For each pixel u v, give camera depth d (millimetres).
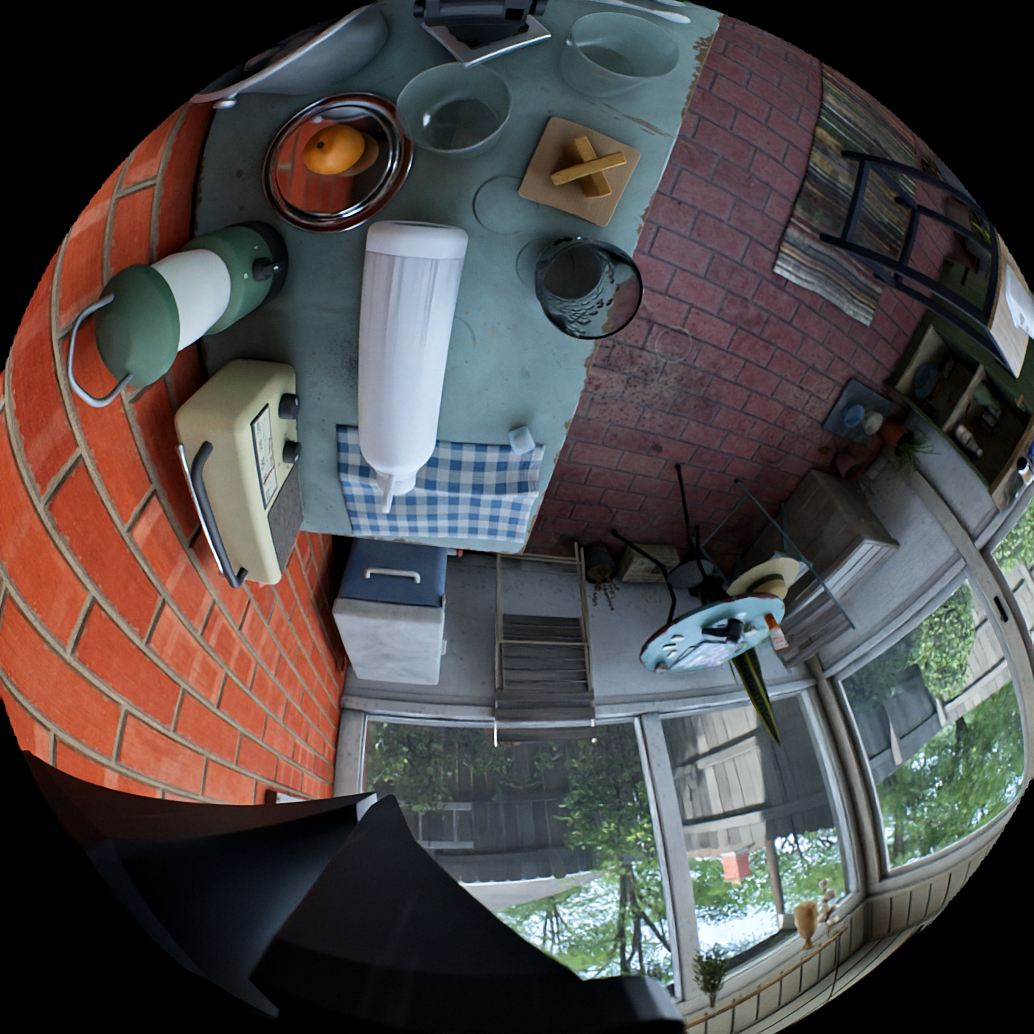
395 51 122
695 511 1847
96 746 151
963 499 1081
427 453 389
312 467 456
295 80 93
